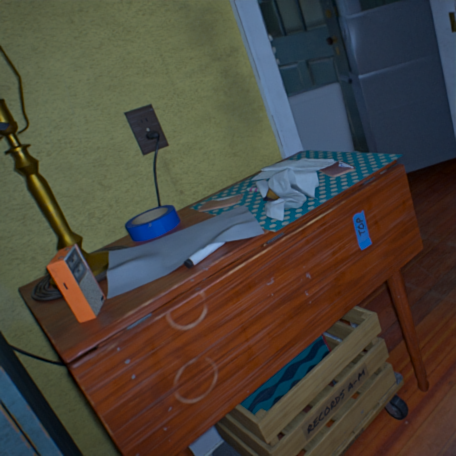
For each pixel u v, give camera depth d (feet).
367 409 3.891
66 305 2.685
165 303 2.545
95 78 3.576
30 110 3.307
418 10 8.699
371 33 8.640
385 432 4.244
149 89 3.863
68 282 2.362
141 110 3.817
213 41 4.216
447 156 9.750
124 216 3.814
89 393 2.244
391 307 5.964
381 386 4.005
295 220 3.113
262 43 4.505
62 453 2.239
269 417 3.146
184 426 2.607
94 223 3.662
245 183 4.079
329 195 3.276
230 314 2.749
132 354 2.370
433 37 8.919
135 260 2.908
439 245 7.110
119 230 3.797
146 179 3.911
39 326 3.463
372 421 4.393
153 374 2.456
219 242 2.838
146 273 2.795
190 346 2.589
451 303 5.735
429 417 4.275
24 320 3.394
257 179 4.092
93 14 3.528
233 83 4.392
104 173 3.680
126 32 3.701
